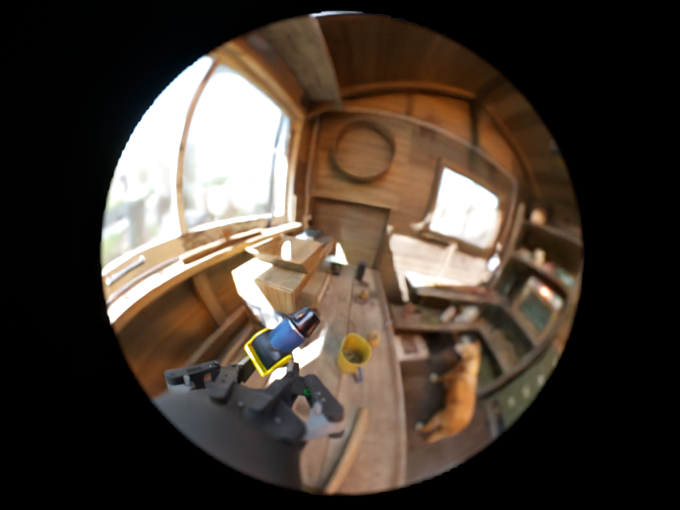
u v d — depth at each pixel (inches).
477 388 15.95
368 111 20.72
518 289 23.73
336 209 34.25
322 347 13.71
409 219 31.95
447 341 39.01
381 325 18.29
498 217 23.36
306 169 27.94
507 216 22.19
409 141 22.32
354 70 11.34
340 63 9.10
